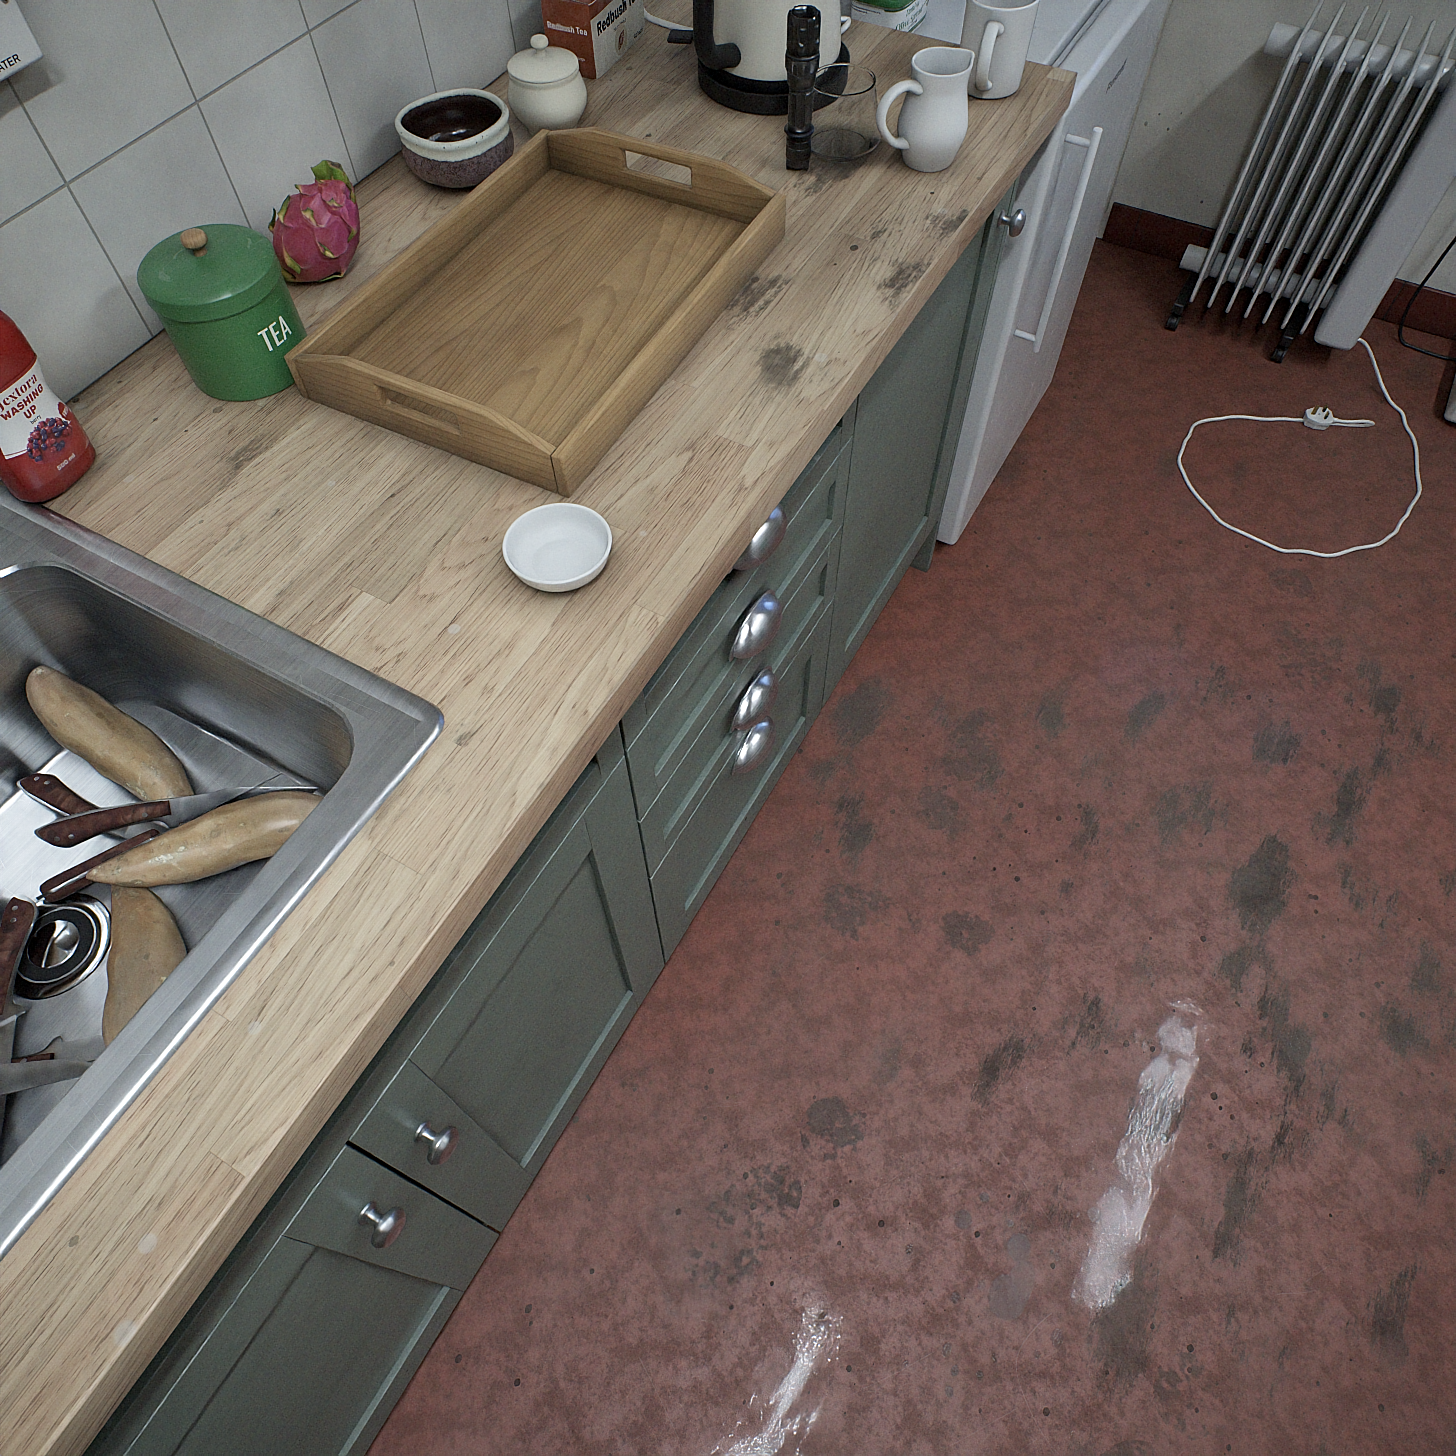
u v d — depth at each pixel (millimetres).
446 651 779
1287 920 1600
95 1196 577
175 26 885
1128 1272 1344
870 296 1003
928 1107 1460
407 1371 1144
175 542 844
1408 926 1591
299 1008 632
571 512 822
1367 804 1706
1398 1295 1324
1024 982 1555
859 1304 1330
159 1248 562
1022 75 1226
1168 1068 1483
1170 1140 1430
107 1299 549
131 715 958
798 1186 1408
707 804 1273
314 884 677
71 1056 779
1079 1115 1450
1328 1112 1446
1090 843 1677
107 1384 538
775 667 1299
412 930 659
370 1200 849
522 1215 1395
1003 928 1602
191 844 825
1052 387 2276
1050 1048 1501
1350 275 2093
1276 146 1982
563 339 962
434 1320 1154
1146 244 2517
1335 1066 1480
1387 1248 1353
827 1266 1355
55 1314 546
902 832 1694
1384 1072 1474
